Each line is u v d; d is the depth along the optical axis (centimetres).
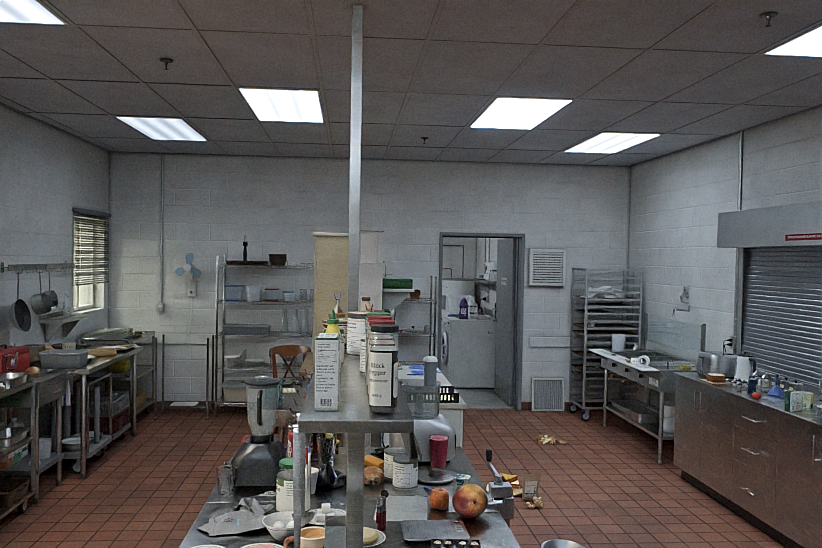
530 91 492.0
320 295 573.4
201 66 442.7
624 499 549.0
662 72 436.6
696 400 569.5
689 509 529.3
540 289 866.0
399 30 364.8
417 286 853.9
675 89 478.9
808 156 533.2
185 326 833.5
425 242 853.2
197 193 830.3
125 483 566.0
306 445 201.0
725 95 493.6
